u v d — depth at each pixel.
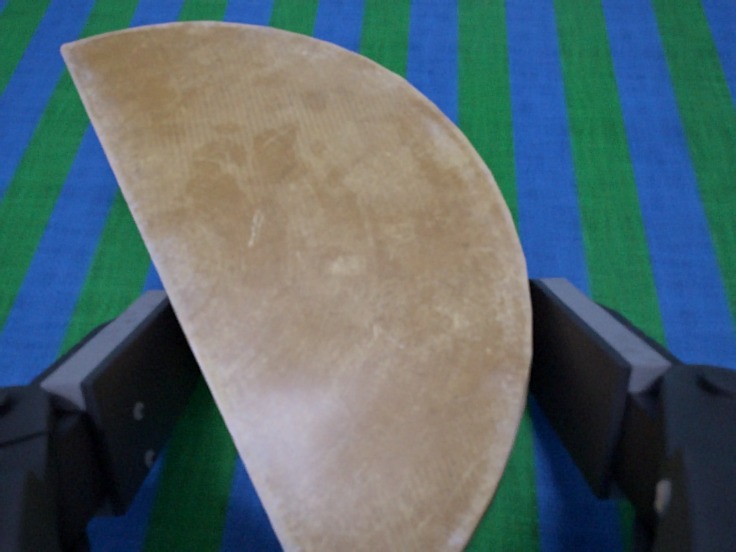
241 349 0.081
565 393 0.079
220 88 0.106
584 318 0.075
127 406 0.070
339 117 0.102
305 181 0.095
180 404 0.090
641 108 0.137
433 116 0.103
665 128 0.134
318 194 0.094
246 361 0.080
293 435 0.075
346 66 0.110
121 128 0.101
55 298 0.118
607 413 0.065
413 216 0.092
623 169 0.129
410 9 0.159
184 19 0.160
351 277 0.087
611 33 0.151
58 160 0.137
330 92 0.106
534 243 0.120
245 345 0.081
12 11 0.165
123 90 0.106
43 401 0.056
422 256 0.089
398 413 0.077
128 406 0.071
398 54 0.150
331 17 0.158
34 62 0.154
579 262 0.118
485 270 0.088
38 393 0.057
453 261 0.089
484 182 0.096
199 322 0.083
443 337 0.082
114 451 0.066
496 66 0.146
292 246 0.089
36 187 0.133
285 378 0.079
